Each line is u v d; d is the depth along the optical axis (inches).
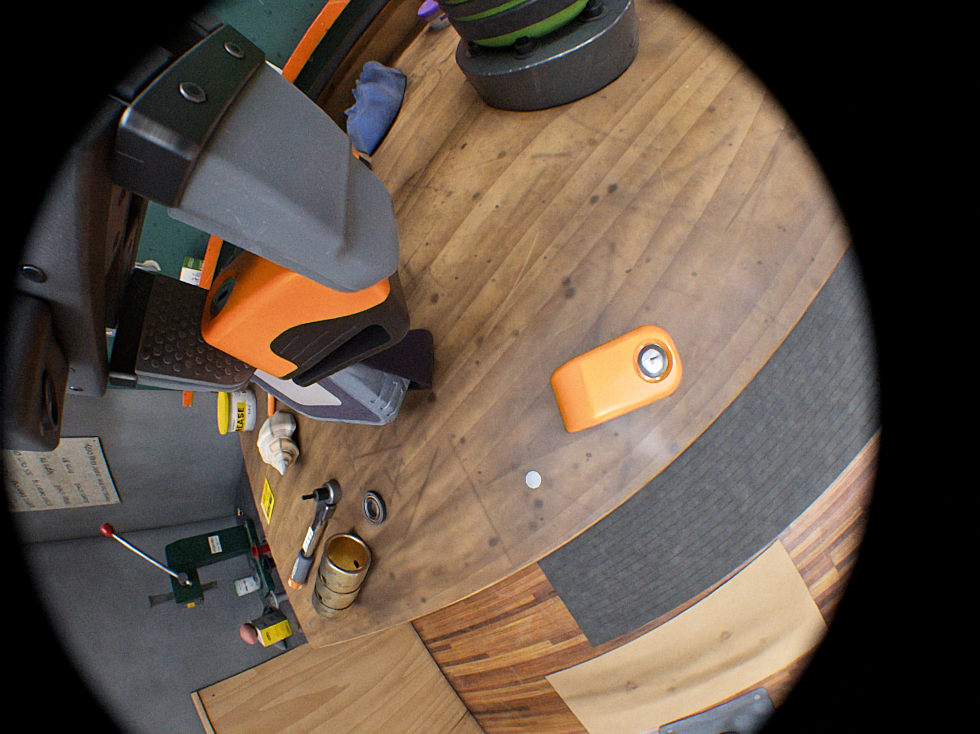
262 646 35.44
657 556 29.51
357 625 12.56
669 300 5.13
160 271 14.43
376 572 11.36
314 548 14.25
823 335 15.34
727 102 3.08
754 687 15.66
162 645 23.79
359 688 39.91
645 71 4.29
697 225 4.45
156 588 28.69
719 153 3.67
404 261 10.38
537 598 40.35
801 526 16.73
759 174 3.11
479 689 45.87
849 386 12.99
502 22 4.08
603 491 6.15
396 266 2.43
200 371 3.17
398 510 10.42
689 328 4.87
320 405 8.85
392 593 10.74
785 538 18.07
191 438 28.89
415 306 9.98
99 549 24.18
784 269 3.18
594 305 6.31
